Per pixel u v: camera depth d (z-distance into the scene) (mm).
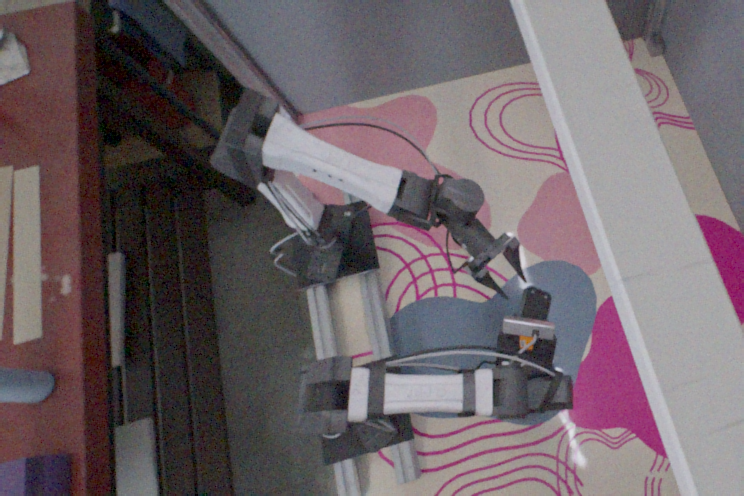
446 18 982
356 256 964
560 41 159
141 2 1398
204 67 1815
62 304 940
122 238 1598
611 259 138
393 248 1021
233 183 1759
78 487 845
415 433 911
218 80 1859
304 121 1107
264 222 1865
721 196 1082
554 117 160
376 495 877
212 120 1775
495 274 1011
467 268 800
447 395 525
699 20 978
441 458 900
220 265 1808
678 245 139
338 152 605
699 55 1017
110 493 891
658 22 1136
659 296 134
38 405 883
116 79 1648
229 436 1630
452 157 1091
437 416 922
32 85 1086
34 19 1141
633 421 930
